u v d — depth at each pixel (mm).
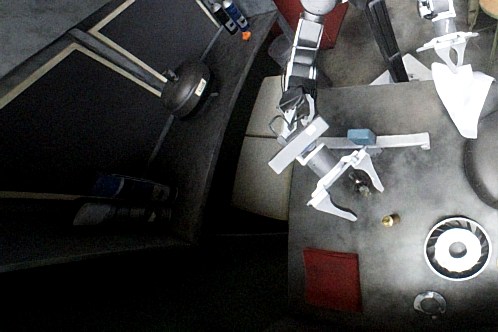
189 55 642
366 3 606
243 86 1220
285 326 160
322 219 375
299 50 463
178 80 444
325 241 340
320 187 314
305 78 438
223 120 542
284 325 162
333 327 198
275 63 1677
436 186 451
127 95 293
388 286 290
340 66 1776
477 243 346
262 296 236
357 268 305
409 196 434
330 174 325
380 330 216
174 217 262
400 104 591
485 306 264
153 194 232
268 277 341
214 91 583
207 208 608
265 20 923
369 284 288
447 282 305
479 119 563
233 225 740
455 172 473
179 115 425
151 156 342
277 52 1559
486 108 584
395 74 922
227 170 874
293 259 292
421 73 1170
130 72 324
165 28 488
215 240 318
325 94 604
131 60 323
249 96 1275
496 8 1317
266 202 802
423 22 2126
